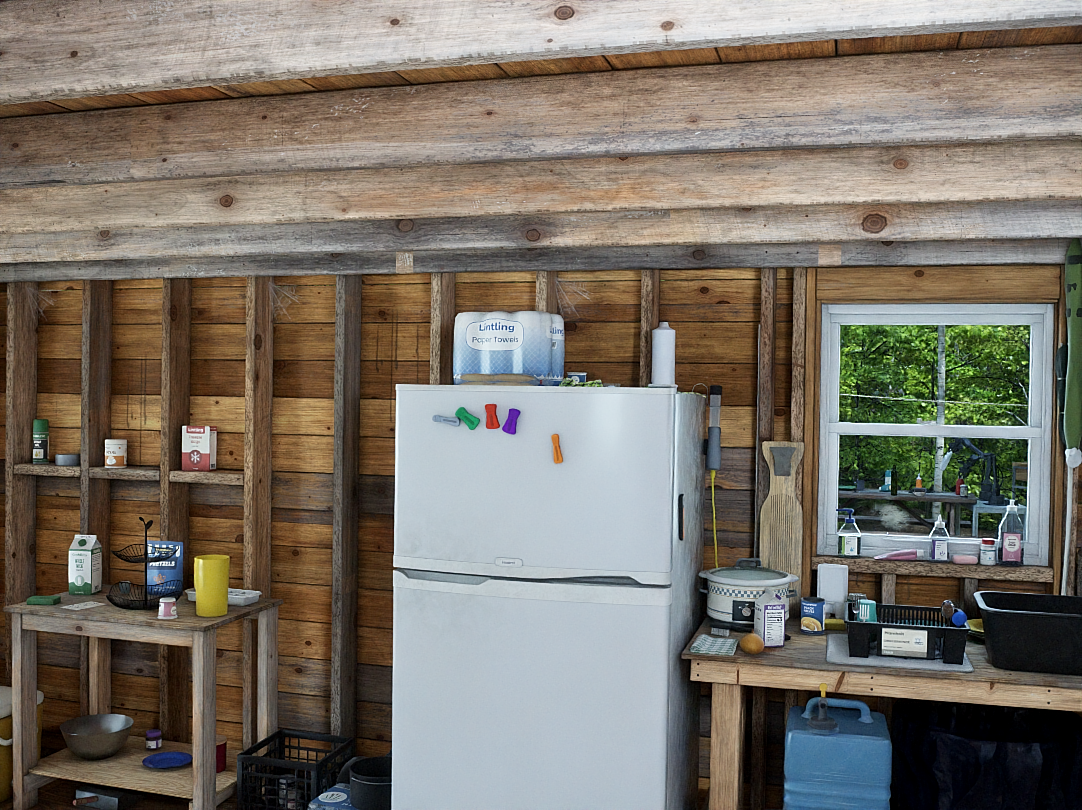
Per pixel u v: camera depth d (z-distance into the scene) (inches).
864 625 122.07
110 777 158.34
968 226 117.53
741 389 155.57
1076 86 70.50
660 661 121.19
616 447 121.60
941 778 119.04
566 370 162.86
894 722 127.58
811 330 147.01
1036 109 71.22
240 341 178.47
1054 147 92.83
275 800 166.08
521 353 136.86
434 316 162.41
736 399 155.79
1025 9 49.33
